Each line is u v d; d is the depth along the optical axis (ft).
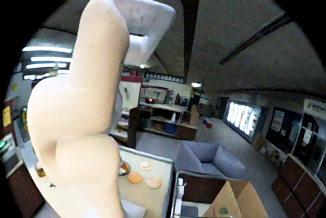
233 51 5.941
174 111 10.101
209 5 2.158
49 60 9.337
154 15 0.336
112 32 0.238
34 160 0.919
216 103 43.934
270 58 4.071
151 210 1.239
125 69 39.317
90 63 0.266
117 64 0.359
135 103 6.411
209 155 4.961
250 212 1.356
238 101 21.366
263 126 14.016
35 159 0.959
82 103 0.320
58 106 0.247
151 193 1.524
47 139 0.257
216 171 4.410
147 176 1.859
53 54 7.858
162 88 15.370
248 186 1.770
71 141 0.455
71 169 0.400
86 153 0.476
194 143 4.965
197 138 12.715
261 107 13.167
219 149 5.124
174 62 22.984
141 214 1.099
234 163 4.056
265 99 12.806
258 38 2.760
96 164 0.505
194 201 2.739
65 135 0.328
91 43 0.220
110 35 0.241
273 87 8.528
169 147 9.328
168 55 18.510
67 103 0.273
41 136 0.220
